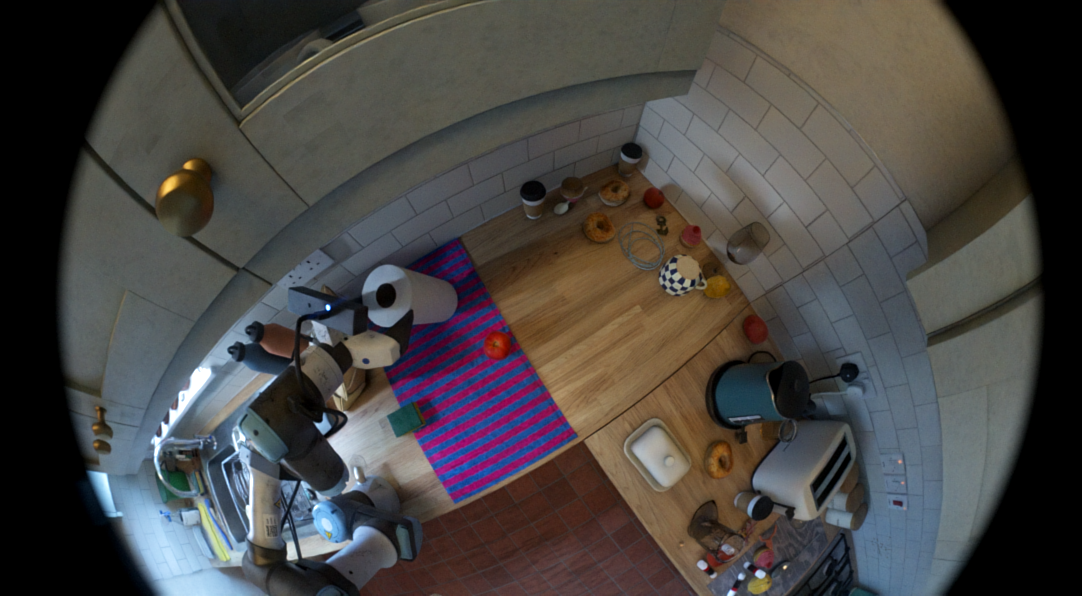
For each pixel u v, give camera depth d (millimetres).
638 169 835
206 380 366
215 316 109
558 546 1156
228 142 55
